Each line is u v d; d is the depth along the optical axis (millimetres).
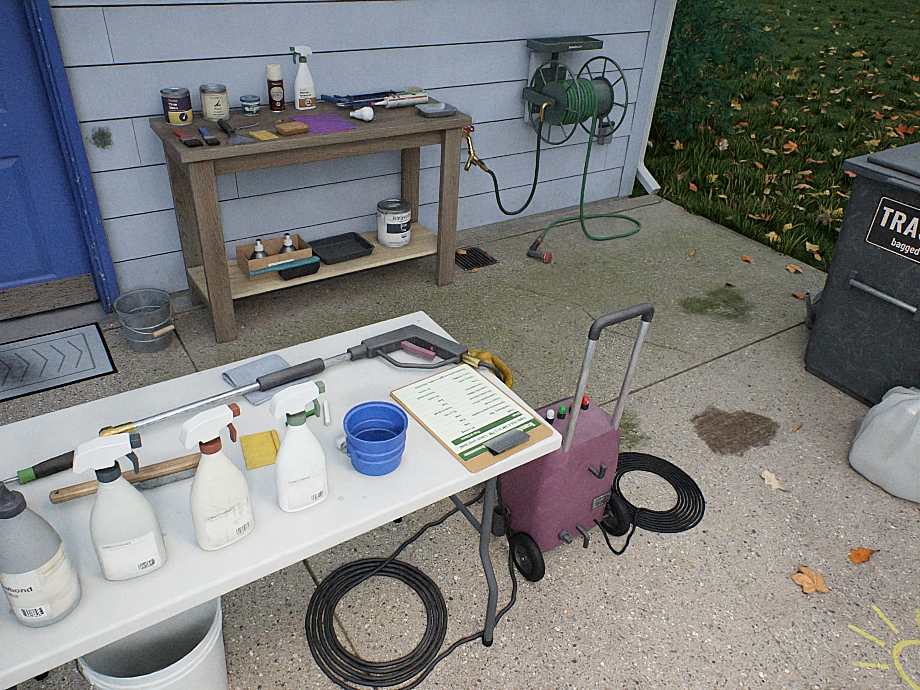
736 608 2061
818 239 4392
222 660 1638
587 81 3692
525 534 2060
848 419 2857
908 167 2527
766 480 2511
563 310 3466
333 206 3567
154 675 1428
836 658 1944
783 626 2020
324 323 3238
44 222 2968
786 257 4139
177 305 3295
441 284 3589
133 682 1423
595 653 1912
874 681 1894
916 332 2656
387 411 1431
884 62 9495
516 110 3904
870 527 2364
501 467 1457
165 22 2759
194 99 2952
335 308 3356
